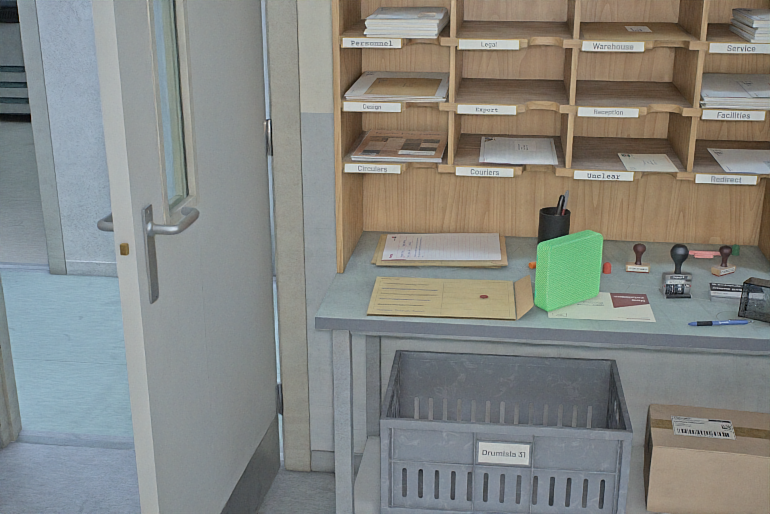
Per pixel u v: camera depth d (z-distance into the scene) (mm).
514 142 2498
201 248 2271
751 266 2500
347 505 2409
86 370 3727
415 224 2749
